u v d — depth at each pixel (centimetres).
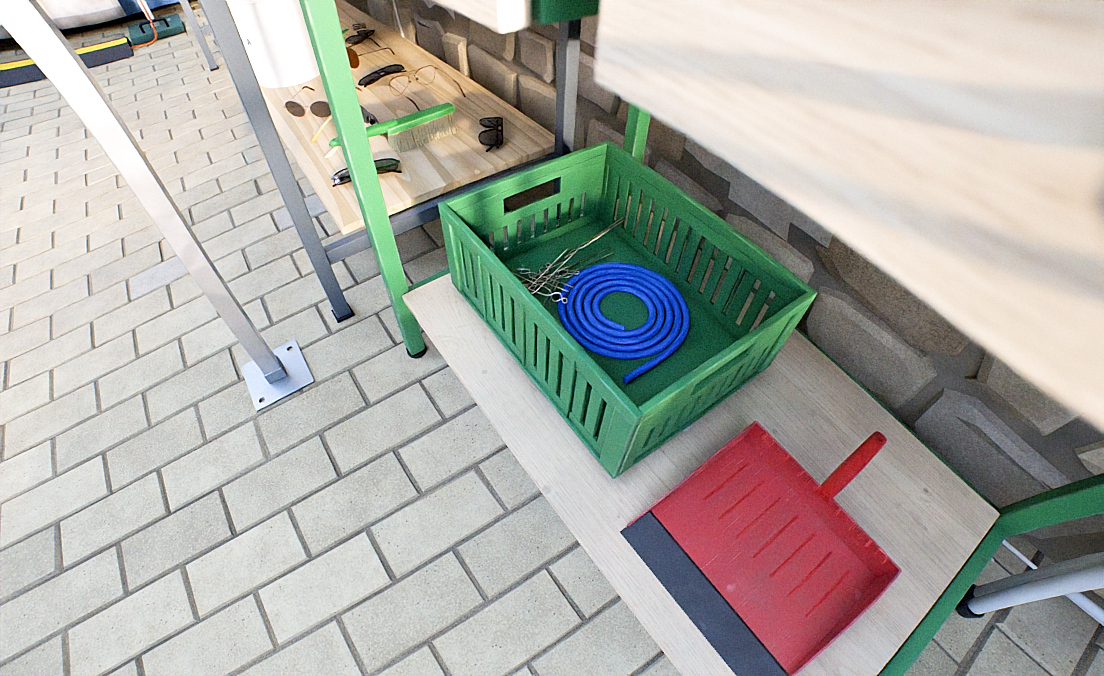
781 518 56.4
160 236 116.7
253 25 108.7
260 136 63.8
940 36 7.5
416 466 80.0
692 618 50.3
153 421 84.3
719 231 63.9
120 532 71.6
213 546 71.5
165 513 74.1
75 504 74.2
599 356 69.3
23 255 114.2
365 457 80.8
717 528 56.0
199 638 62.9
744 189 87.9
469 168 96.7
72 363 92.4
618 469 56.9
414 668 62.0
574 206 80.7
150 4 227.6
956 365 68.4
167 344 95.8
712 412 65.7
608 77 15.3
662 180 68.5
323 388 88.8
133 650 61.4
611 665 62.2
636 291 75.2
